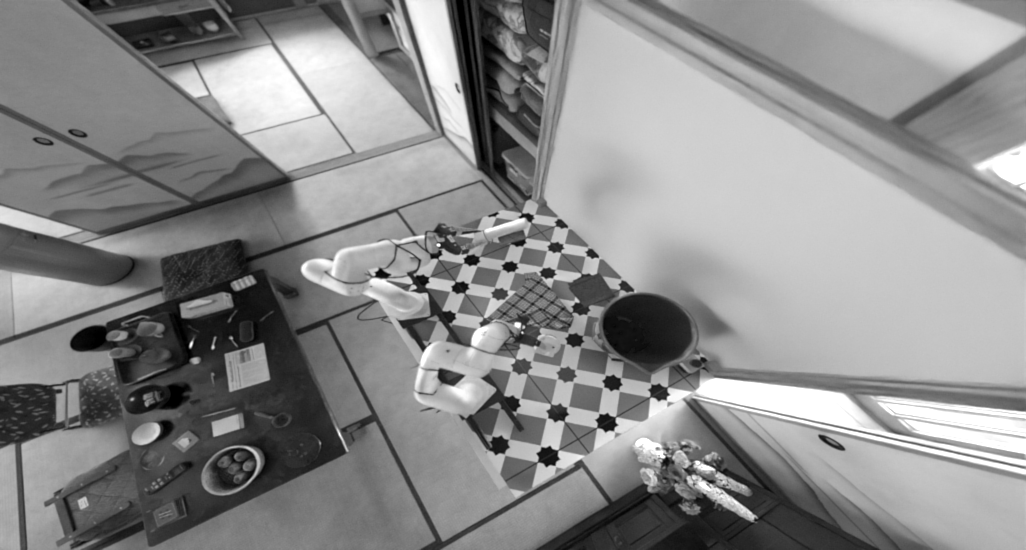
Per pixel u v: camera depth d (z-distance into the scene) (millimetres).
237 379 1545
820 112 394
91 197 2027
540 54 1370
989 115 396
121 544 1514
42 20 1297
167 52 3328
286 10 3733
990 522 779
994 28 380
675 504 1553
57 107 1562
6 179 1744
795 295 634
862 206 449
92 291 2098
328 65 3273
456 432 1756
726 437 1767
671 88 570
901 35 439
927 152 356
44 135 1640
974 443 1470
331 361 1918
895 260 457
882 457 936
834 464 1143
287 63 3342
